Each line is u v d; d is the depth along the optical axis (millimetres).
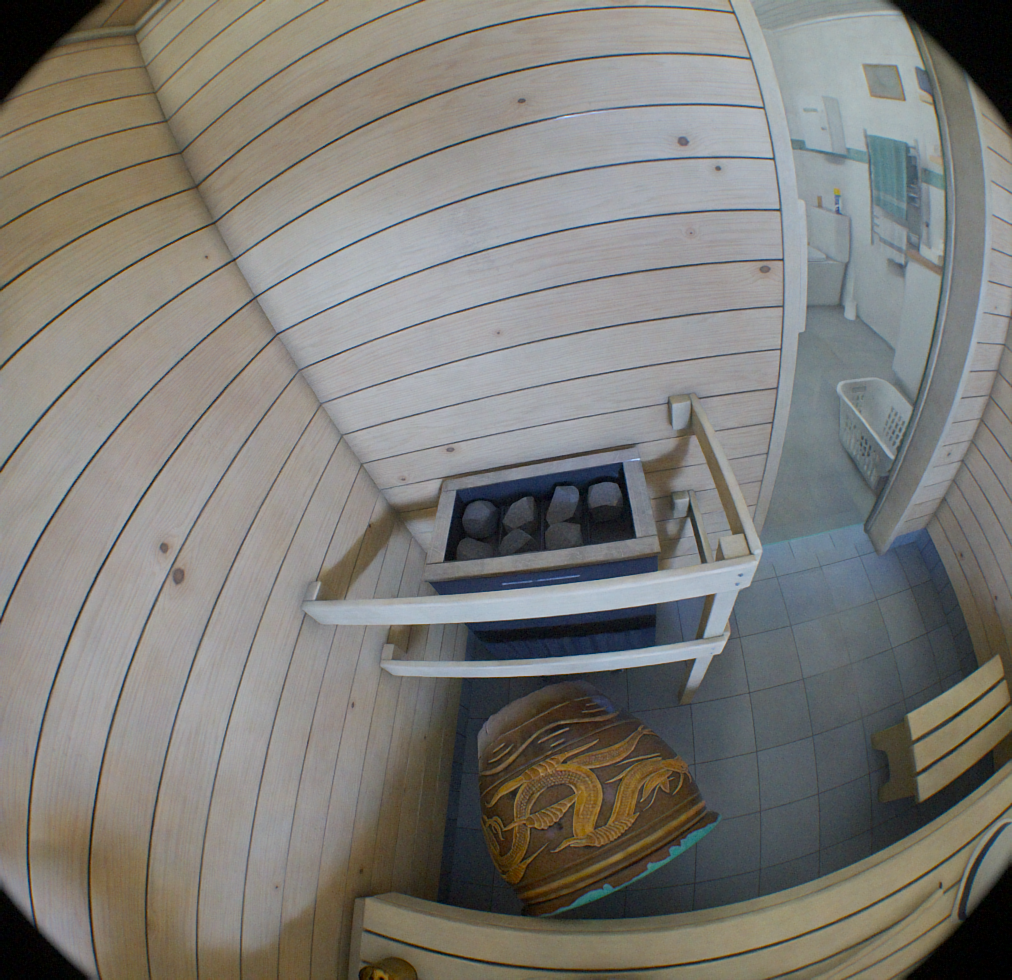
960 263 352
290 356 719
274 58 276
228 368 560
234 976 163
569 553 685
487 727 880
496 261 577
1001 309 305
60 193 174
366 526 916
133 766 266
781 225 444
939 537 834
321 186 475
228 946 206
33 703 167
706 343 639
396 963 346
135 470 383
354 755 687
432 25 273
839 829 560
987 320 355
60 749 177
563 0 229
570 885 491
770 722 912
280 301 631
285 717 554
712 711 1017
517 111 389
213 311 521
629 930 364
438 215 522
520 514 819
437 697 1077
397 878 647
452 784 1052
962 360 476
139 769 272
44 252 190
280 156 424
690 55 267
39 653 199
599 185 466
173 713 359
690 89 315
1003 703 298
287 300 631
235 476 564
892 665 804
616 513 774
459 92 367
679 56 274
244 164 422
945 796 371
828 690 883
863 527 1168
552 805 612
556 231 539
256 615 559
